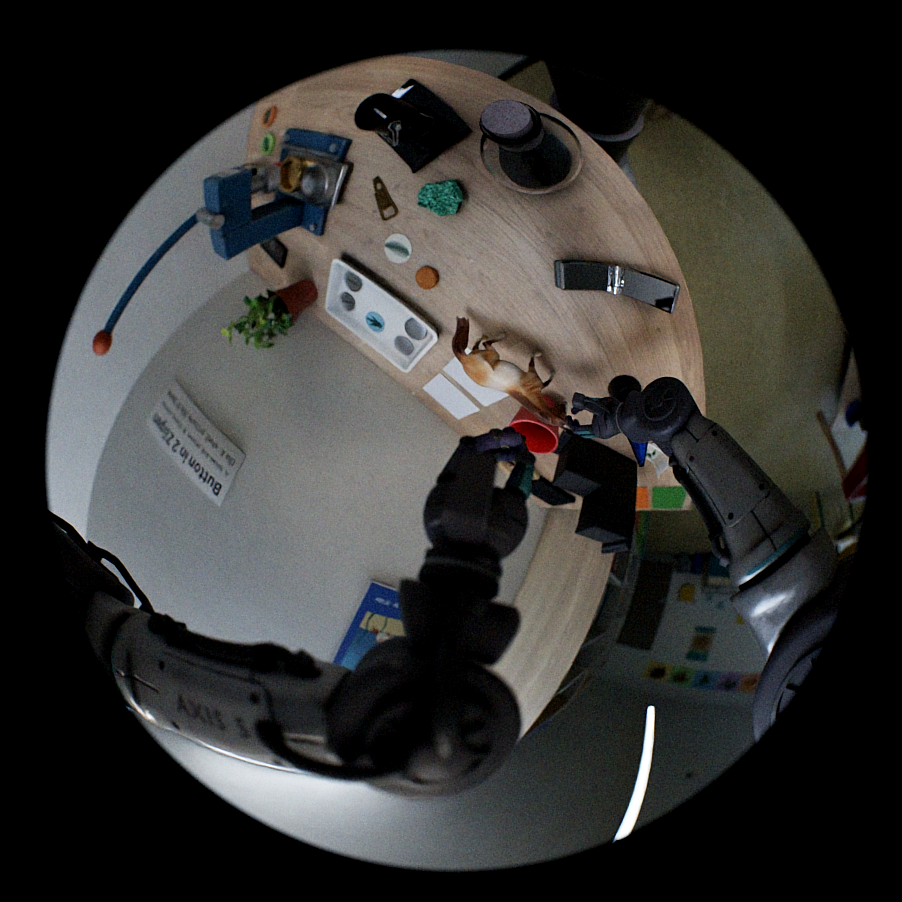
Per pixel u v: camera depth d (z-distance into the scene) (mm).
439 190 108
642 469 407
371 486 540
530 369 299
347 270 277
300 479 428
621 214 68
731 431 569
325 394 478
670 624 1676
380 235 200
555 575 762
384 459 568
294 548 393
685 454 89
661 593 2173
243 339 312
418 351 442
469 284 260
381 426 570
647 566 2737
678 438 96
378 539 533
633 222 68
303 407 441
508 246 178
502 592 787
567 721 866
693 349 141
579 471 398
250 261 230
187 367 198
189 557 185
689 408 86
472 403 542
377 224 179
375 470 551
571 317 236
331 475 478
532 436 452
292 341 410
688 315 113
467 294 279
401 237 201
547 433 435
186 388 207
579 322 236
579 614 564
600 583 586
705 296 264
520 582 859
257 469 358
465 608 50
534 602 744
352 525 496
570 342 275
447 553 78
